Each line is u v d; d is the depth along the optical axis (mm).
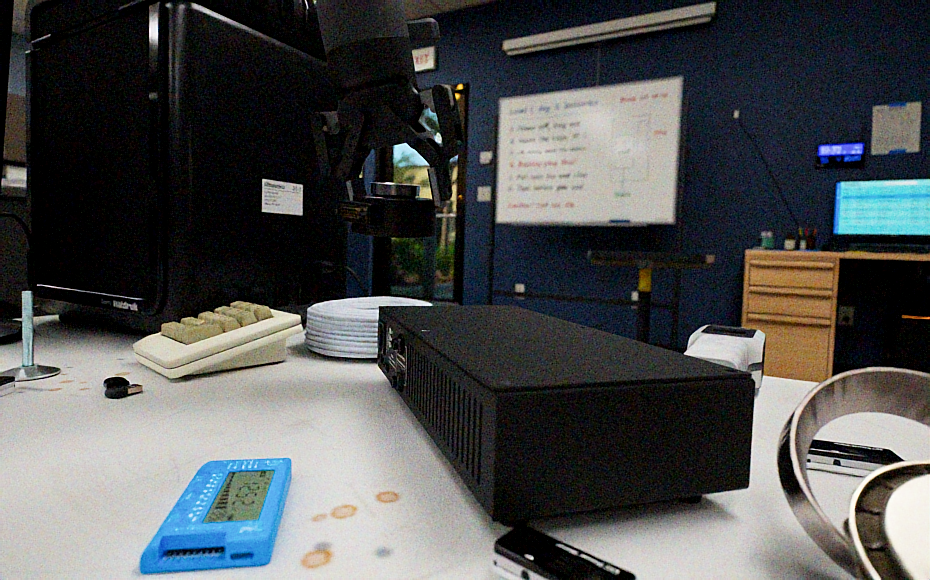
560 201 3532
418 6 4389
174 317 626
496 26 4241
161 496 275
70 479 291
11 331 661
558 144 3529
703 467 262
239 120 673
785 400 491
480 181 4352
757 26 3336
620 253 2063
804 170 3232
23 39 5283
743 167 3396
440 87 431
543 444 235
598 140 3394
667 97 3180
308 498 277
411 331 379
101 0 677
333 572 216
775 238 3318
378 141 467
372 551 231
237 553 219
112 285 681
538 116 3594
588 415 241
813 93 3199
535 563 205
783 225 3295
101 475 297
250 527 224
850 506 187
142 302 634
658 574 221
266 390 475
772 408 464
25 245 3476
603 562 206
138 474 300
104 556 222
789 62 3256
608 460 246
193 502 244
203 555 219
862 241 3100
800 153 3240
